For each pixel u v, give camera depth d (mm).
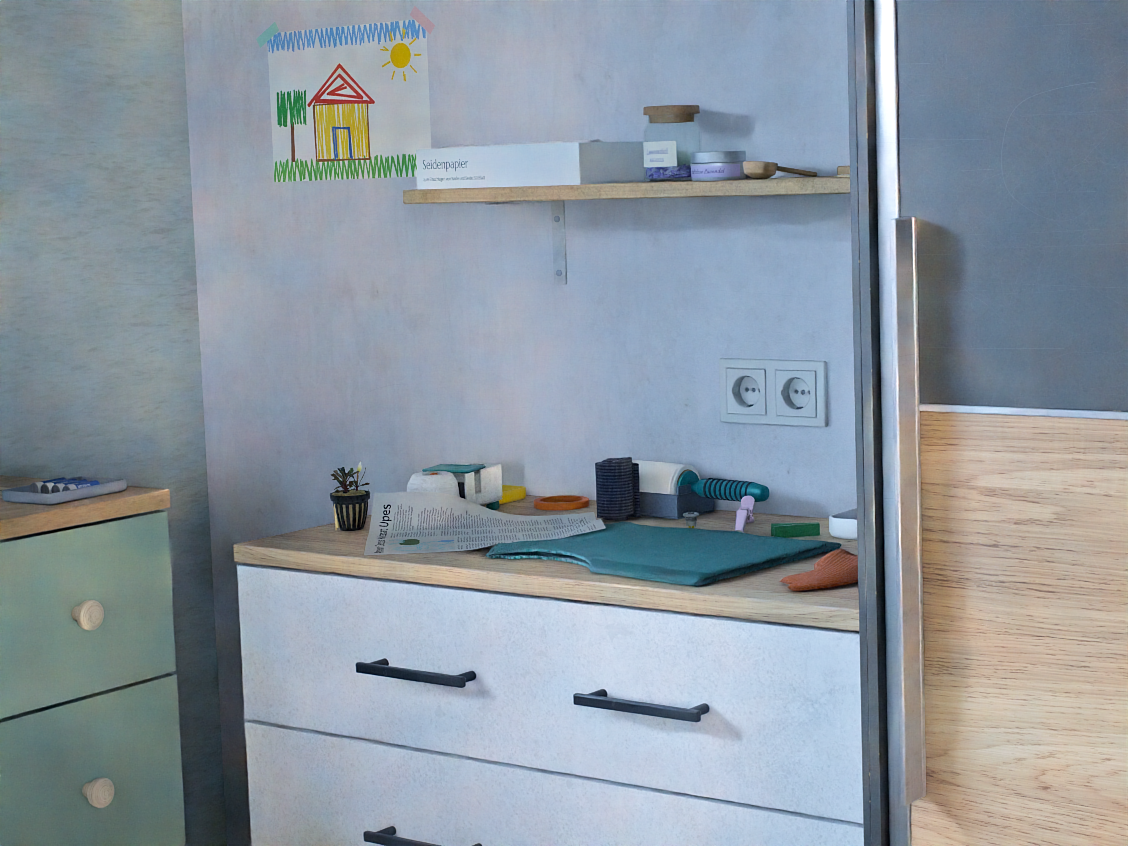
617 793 2343
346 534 2688
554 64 2862
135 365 3214
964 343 1855
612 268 2843
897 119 1869
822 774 2186
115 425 3189
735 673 2235
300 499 3225
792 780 2208
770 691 2212
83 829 2618
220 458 3315
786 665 2197
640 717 2313
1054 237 1796
